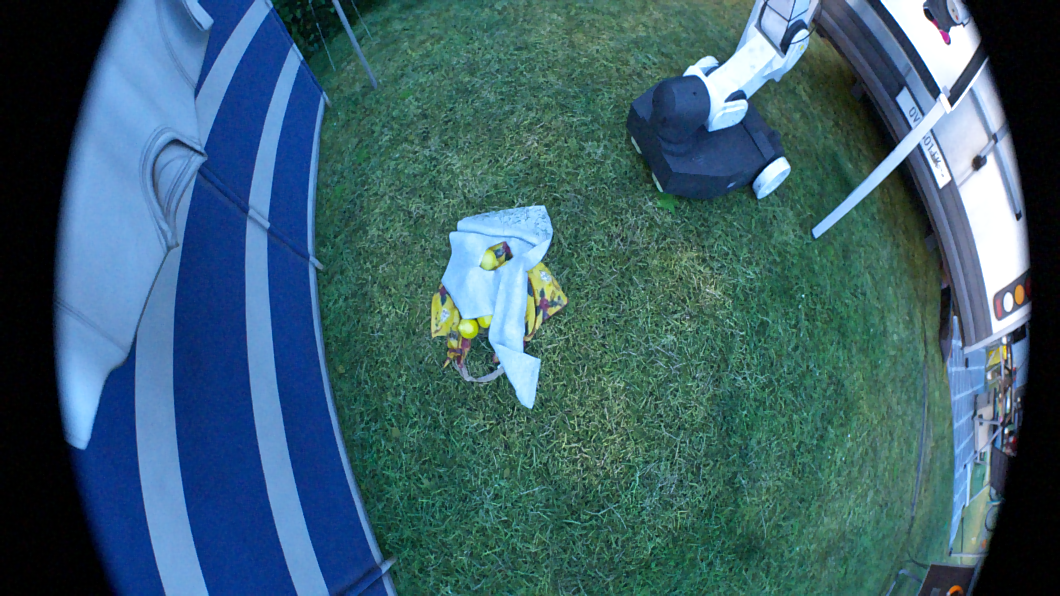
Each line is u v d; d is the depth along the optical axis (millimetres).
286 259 786
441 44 1368
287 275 768
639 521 779
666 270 976
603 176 1071
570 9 1399
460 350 917
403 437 872
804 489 741
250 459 400
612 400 873
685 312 937
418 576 758
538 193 1061
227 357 418
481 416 883
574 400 883
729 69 755
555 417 878
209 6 277
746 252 981
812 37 1509
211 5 285
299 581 381
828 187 1020
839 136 1163
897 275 902
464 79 1258
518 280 887
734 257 952
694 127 827
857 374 815
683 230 1011
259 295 598
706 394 867
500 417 885
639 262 987
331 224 1099
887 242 962
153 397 174
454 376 907
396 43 1426
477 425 881
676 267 977
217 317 410
